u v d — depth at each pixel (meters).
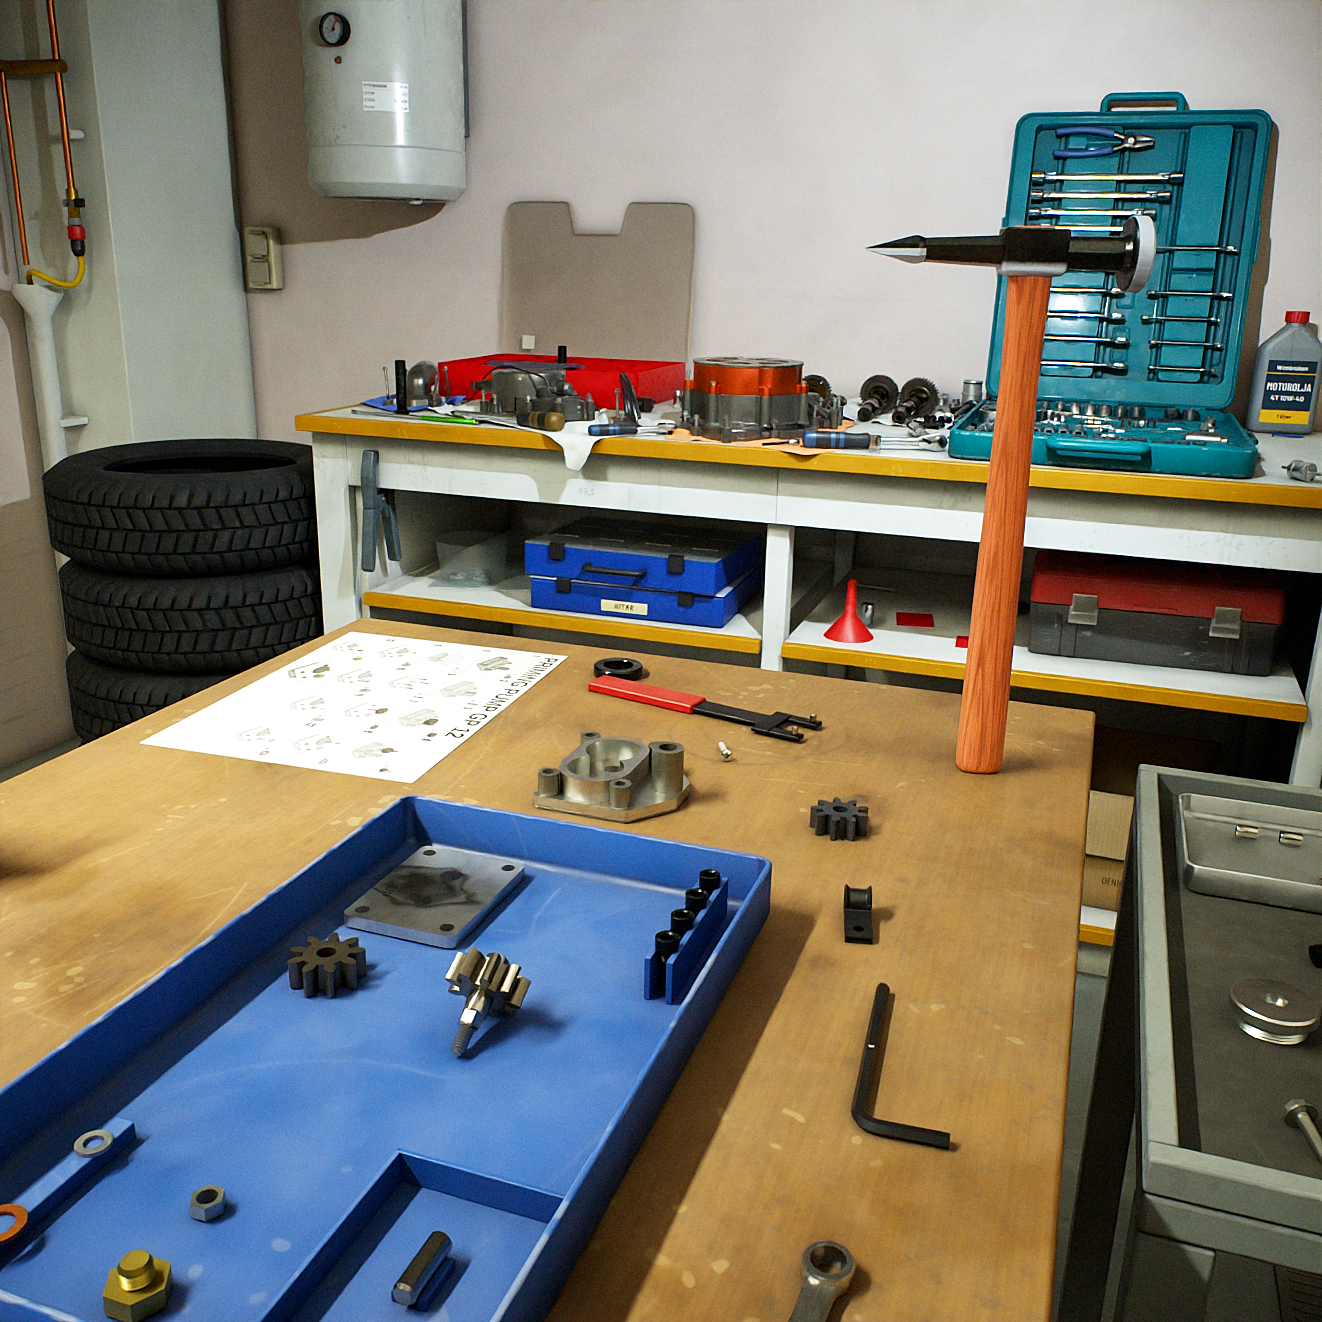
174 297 2.944
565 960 0.553
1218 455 1.866
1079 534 1.974
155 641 2.409
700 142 2.703
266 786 0.732
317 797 0.719
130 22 2.717
